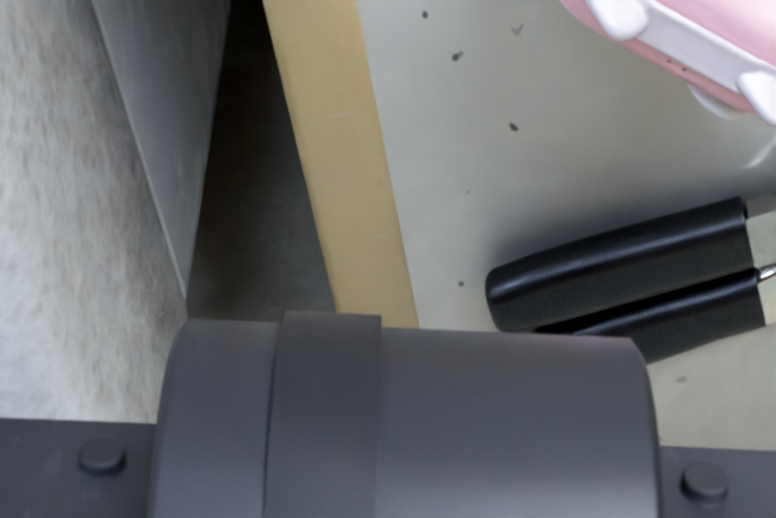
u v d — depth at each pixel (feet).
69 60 1.918
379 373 0.583
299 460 0.553
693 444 2.200
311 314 0.617
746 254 1.916
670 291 1.962
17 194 1.731
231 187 3.472
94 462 0.656
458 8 1.787
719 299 1.968
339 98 1.865
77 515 0.638
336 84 1.853
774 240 1.919
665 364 2.110
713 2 1.395
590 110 1.865
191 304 3.276
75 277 1.877
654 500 0.554
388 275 2.031
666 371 2.118
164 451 0.558
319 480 0.550
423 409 0.571
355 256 2.014
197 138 2.488
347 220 1.978
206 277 3.316
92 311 1.926
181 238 2.354
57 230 1.831
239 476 0.554
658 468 0.561
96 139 1.992
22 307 1.762
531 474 0.557
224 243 3.368
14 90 1.737
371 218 1.974
